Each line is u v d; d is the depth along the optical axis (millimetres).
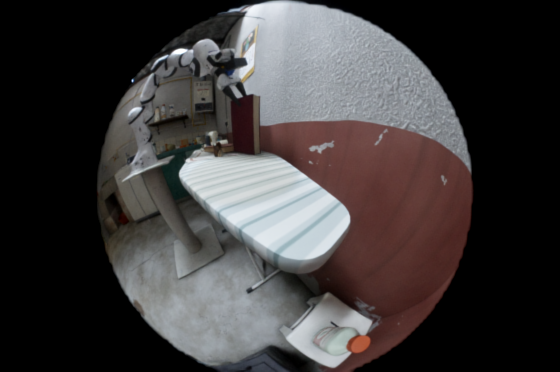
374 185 204
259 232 90
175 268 609
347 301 354
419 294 94
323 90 216
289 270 79
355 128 198
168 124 1149
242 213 110
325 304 301
